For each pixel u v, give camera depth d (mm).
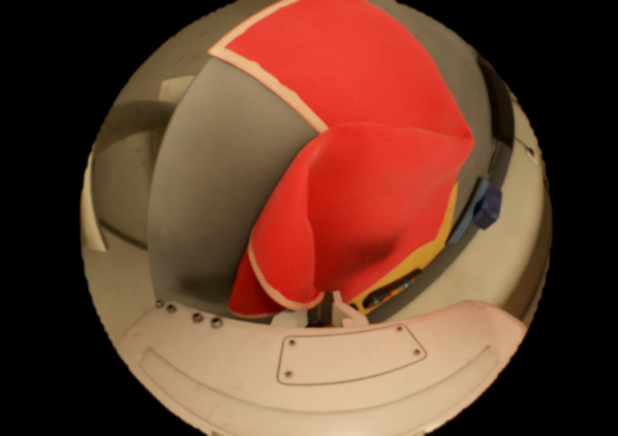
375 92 52
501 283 187
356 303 266
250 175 61
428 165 73
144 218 603
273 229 52
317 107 51
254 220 75
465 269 301
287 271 57
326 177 70
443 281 343
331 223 96
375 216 107
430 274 372
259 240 56
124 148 294
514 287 136
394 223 119
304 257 58
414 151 64
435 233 181
